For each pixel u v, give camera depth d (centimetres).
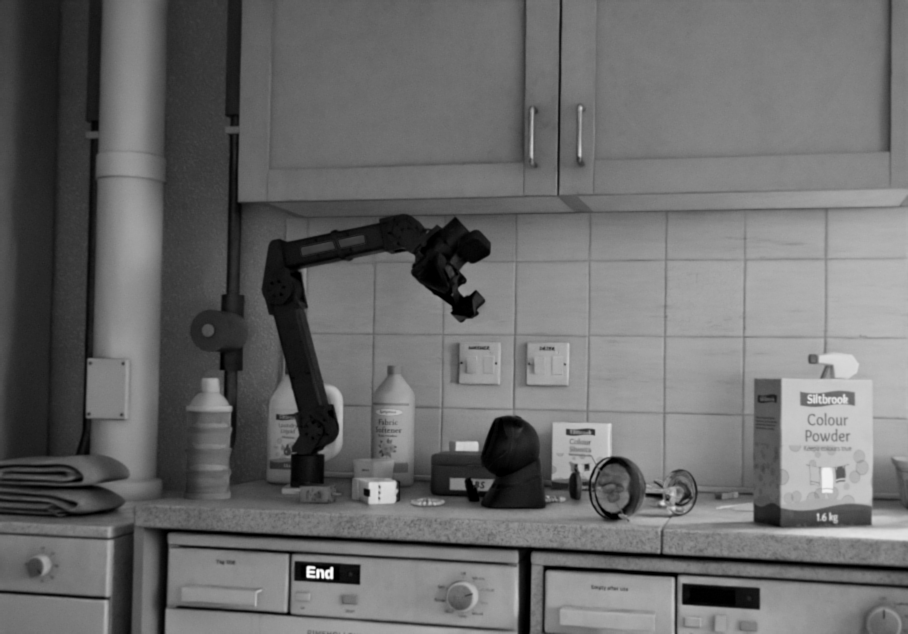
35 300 265.2
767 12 206.3
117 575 201.7
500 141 216.9
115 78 242.9
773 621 177.5
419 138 220.7
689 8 209.6
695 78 208.9
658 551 177.0
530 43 215.5
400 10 222.6
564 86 213.6
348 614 193.6
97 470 215.3
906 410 227.2
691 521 186.1
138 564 197.9
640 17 211.6
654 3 211.1
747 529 177.3
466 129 218.6
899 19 200.3
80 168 272.9
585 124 212.4
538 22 215.3
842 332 230.5
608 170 211.1
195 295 264.7
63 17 275.5
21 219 260.1
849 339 230.2
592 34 212.8
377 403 235.1
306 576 195.5
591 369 242.0
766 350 233.8
